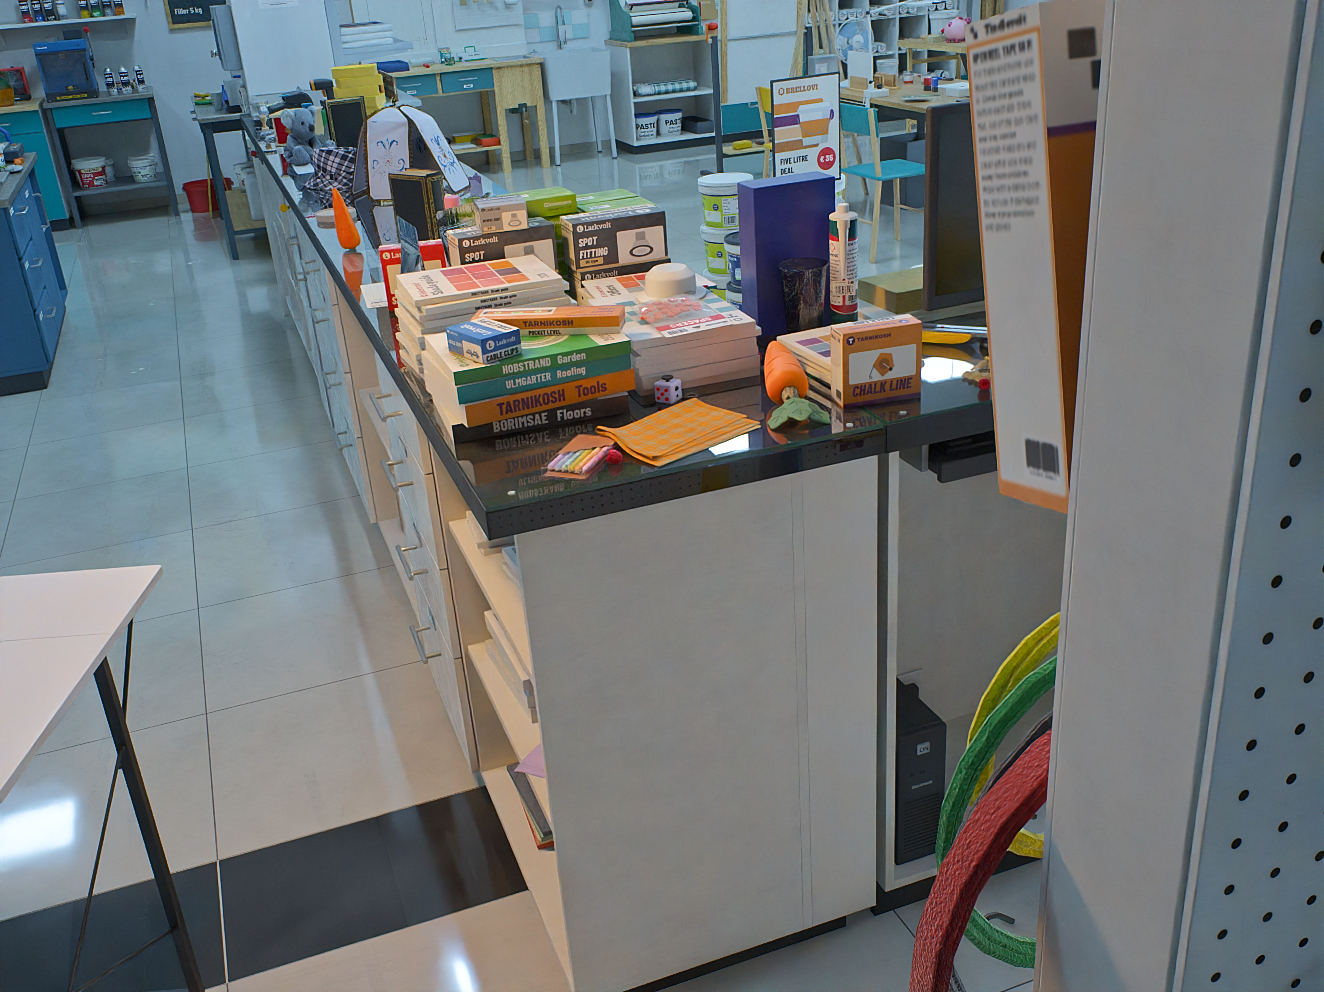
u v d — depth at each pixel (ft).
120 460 15.791
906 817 7.436
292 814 9.021
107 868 8.618
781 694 6.537
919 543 8.239
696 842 6.704
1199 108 1.424
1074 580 1.835
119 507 14.408
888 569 6.577
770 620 6.333
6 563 13.236
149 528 13.809
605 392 6.389
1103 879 1.923
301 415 16.872
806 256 7.344
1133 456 1.655
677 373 6.616
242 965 7.698
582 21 34.542
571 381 6.287
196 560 12.984
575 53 34.425
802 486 6.102
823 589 6.381
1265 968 1.858
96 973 7.721
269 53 23.003
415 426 7.730
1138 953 1.877
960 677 8.816
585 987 6.804
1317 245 1.371
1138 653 1.730
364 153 12.565
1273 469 1.475
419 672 10.672
